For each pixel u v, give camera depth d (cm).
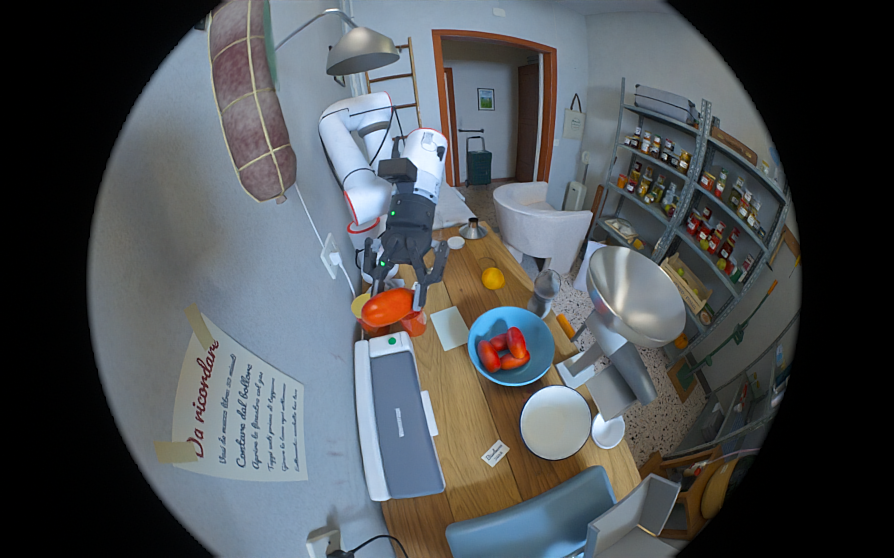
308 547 6.6
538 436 35.3
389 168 23.2
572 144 177.9
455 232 92.8
